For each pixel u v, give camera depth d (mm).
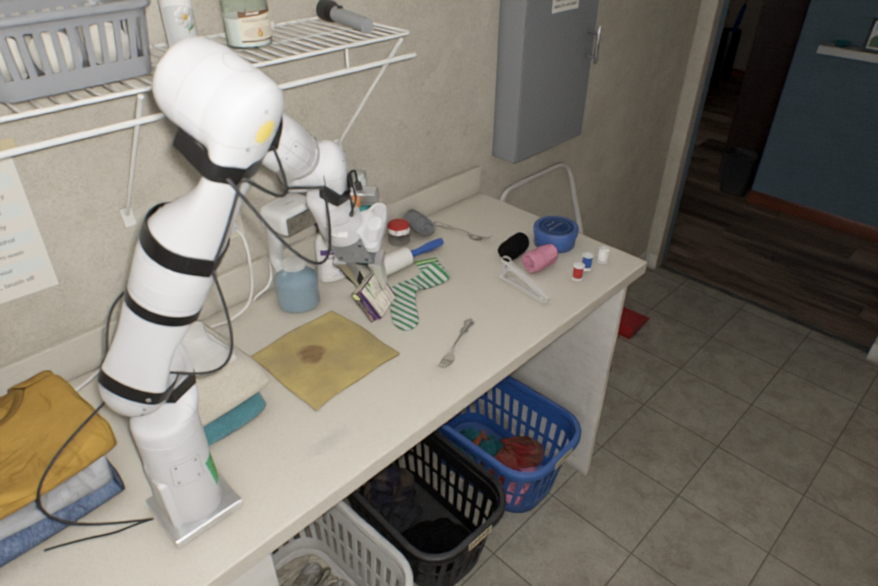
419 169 1777
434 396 1228
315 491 1041
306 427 1160
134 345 747
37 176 1087
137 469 1078
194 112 573
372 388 1247
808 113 3518
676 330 2858
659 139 2843
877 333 2842
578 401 2039
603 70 2264
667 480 2159
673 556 1921
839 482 2154
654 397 2497
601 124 2412
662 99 2700
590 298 1508
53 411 1045
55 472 932
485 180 2023
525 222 1829
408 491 1939
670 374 2610
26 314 1167
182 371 856
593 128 2381
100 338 1273
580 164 2421
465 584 1845
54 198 1120
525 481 1852
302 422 1170
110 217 1206
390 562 1653
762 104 3816
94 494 992
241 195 629
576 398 2040
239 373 1134
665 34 2486
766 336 2822
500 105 1884
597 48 1924
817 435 2331
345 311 1462
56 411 1043
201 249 670
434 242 1662
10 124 1027
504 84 1840
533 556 1920
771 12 3582
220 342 1198
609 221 2816
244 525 987
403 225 1687
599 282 1566
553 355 2035
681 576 1867
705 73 2743
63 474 934
